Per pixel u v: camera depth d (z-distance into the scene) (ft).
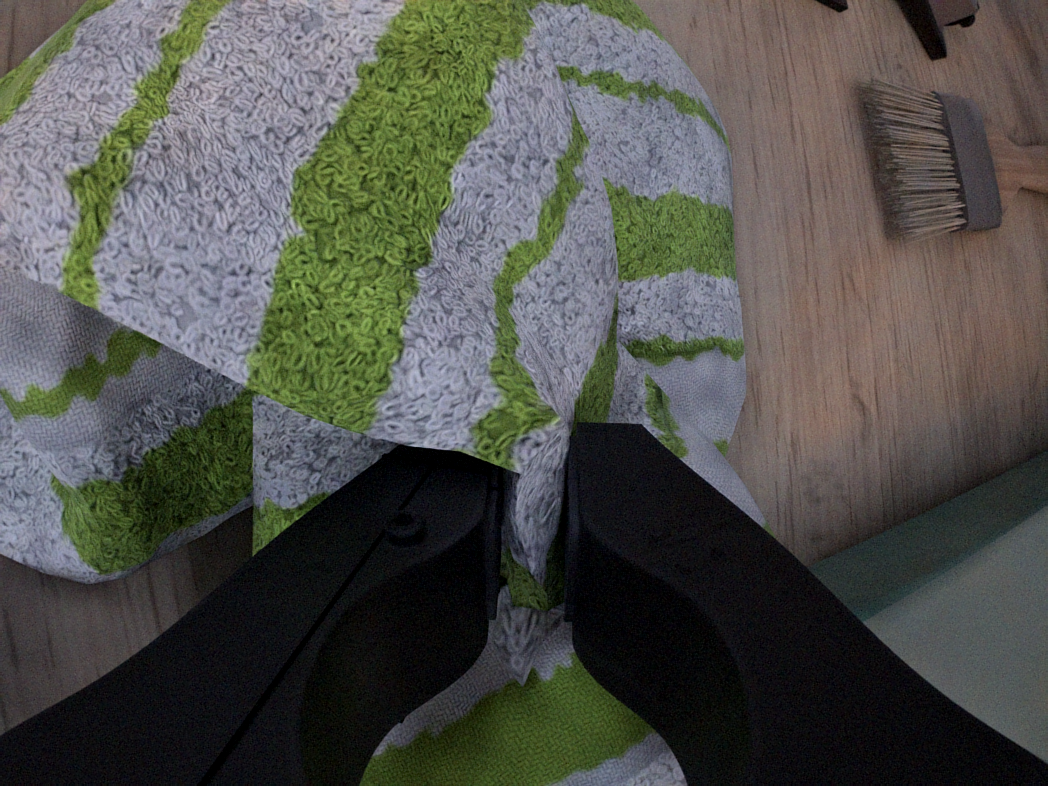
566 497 0.326
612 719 0.362
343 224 0.268
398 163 0.279
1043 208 1.018
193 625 0.217
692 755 0.250
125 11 0.243
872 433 0.706
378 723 0.265
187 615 0.221
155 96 0.237
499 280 0.314
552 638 0.377
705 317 0.484
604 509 0.272
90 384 0.287
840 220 0.696
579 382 0.342
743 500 0.379
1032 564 0.638
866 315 0.710
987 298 0.869
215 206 0.243
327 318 0.262
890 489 0.721
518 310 0.322
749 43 0.643
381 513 0.269
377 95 0.273
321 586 0.235
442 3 0.279
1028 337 0.941
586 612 0.282
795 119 0.670
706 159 0.496
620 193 0.436
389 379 0.271
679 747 0.261
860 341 0.702
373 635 0.245
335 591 0.233
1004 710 0.608
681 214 0.470
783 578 0.239
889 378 0.727
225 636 0.214
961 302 0.827
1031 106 1.040
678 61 0.491
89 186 0.223
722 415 0.482
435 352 0.280
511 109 0.297
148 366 0.321
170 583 0.378
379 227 0.276
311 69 0.262
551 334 0.328
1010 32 1.030
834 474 0.670
